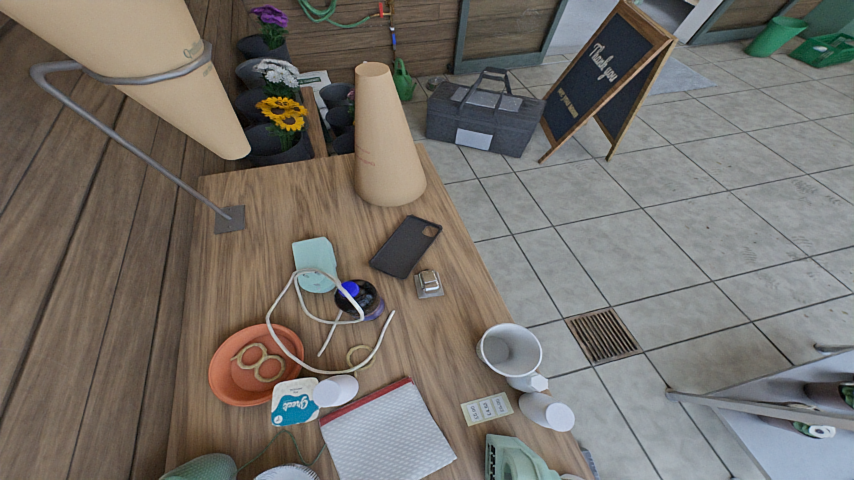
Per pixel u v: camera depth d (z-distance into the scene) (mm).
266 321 465
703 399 1004
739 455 1043
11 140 329
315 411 380
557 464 391
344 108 1495
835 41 2766
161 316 456
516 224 1601
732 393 1033
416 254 561
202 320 495
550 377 1184
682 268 1456
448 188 1745
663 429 1085
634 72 1266
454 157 1895
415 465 383
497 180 1783
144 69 275
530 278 1422
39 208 336
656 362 1213
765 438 961
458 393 436
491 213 1642
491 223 1604
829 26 2686
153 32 255
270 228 601
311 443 402
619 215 1639
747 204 1688
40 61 391
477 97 1723
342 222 610
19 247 306
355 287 362
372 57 2191
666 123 2104
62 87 411
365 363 459
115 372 362
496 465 343
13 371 272
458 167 1844
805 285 1409
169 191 565
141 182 501
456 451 398
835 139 2013
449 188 1745
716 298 1369
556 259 1481
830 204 1691
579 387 1161
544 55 2459
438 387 441
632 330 1285
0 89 334
